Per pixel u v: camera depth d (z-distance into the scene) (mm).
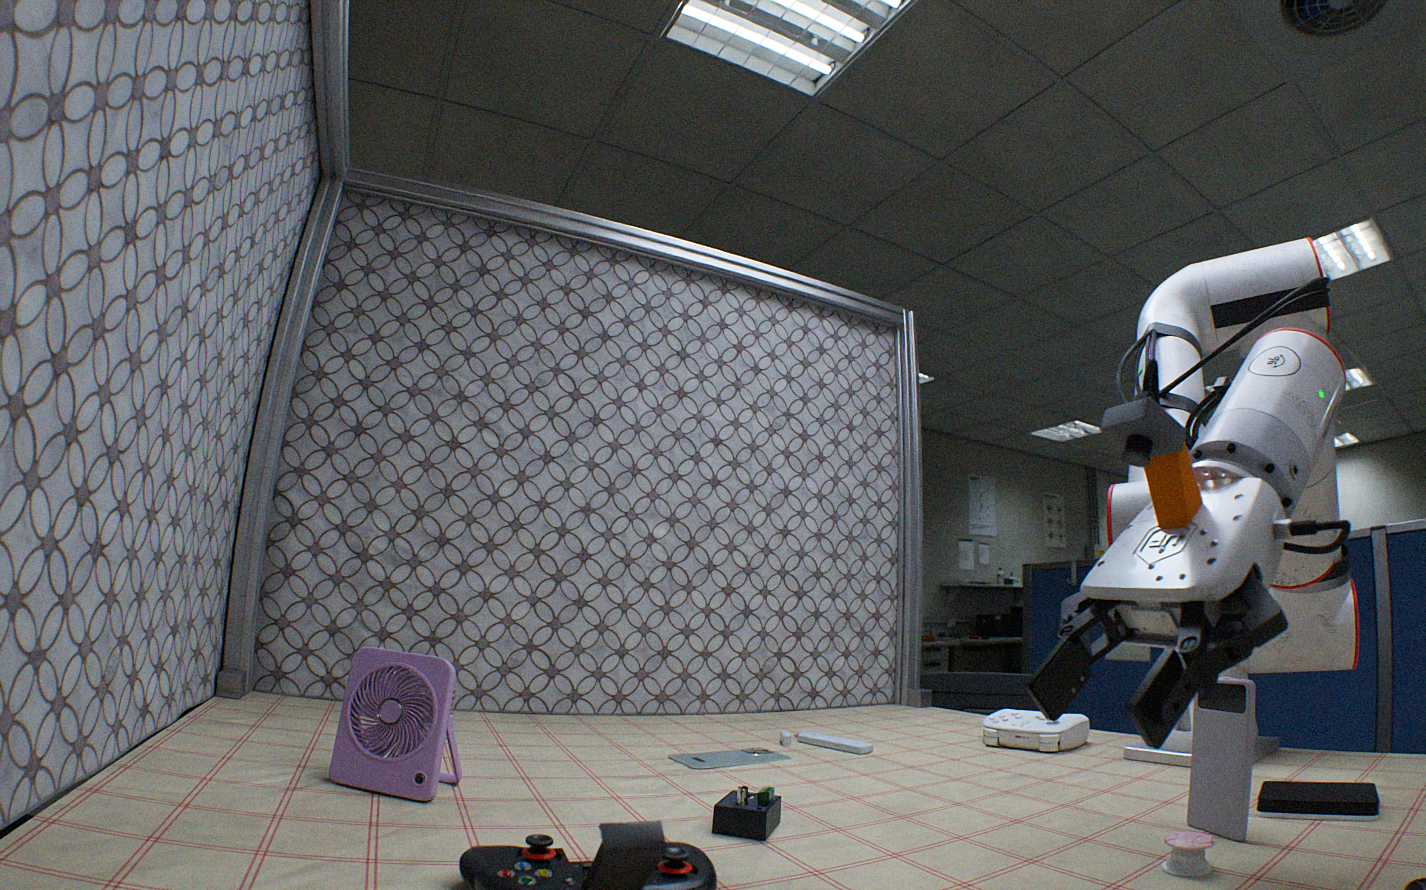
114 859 276
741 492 1291
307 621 917
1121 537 367
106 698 425
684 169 2557
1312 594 594
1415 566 1373
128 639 479
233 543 860
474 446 1088
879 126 2220
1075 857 431
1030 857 444
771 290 1409
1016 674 1697
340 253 1045
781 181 2604
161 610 568
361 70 1969
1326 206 2130
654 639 1162
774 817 544
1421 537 1369
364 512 991
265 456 901
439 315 1108
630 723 1032
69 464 362
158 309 480
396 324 1070
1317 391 334
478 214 1153
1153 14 1506
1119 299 3267
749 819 522
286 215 856
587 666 1095
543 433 1149
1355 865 299
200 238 544
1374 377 3767
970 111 2078
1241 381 370
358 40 1829
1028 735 834
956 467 6155
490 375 1124
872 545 1409
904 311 1529
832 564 1351
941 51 1829
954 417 5657
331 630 934
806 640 1289
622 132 2348
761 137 2341
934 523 5884
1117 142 2090
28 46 212
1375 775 466
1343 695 1500
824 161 2452
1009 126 2120
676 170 2573
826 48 1940
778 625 1274
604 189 2721
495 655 1035
